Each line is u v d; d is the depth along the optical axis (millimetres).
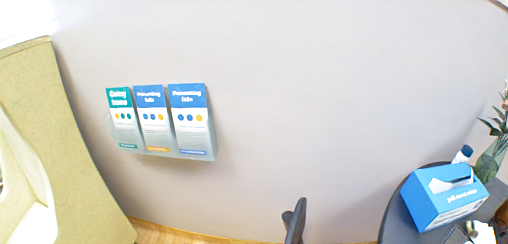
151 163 683
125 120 550
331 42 373
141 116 534
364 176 572
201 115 503
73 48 451
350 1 318
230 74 449
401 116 435
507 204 220
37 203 701
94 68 484
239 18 374
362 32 347
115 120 557
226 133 549
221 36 401
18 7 362
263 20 370
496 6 200
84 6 375
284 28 373
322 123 486
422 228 300
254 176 634
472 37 272
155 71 468
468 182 289
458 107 380
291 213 392
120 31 413
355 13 329
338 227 768
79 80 517
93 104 566
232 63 433
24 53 332
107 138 651
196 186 716
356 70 396
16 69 314
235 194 707
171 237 1055
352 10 327
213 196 736
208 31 397
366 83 408
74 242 513
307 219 749
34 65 375
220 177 662
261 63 424
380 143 493
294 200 682
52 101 464
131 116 540
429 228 296
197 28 396
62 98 507
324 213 712
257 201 713
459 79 340
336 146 521
